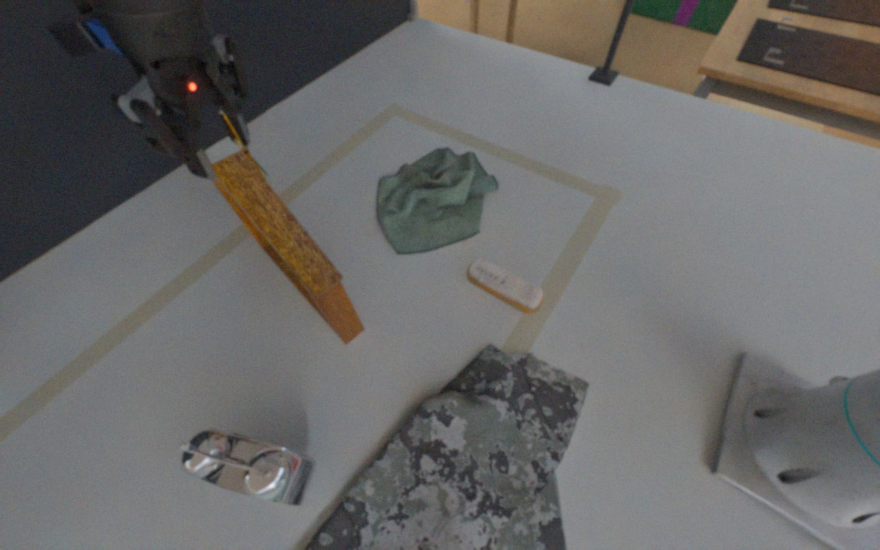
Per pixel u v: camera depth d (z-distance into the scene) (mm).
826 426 373
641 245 640
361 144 814
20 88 547
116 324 581
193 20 282
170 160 765
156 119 302
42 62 553
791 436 409
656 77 2419
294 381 523
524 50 1024
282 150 809
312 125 857
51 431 493
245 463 356
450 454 450
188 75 314
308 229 680
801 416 404
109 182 694
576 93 901
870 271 598
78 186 658
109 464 469
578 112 858
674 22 2804
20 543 426
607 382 510
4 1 498
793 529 414
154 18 263
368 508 430
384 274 620
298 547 417
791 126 809
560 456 458
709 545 408
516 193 717
